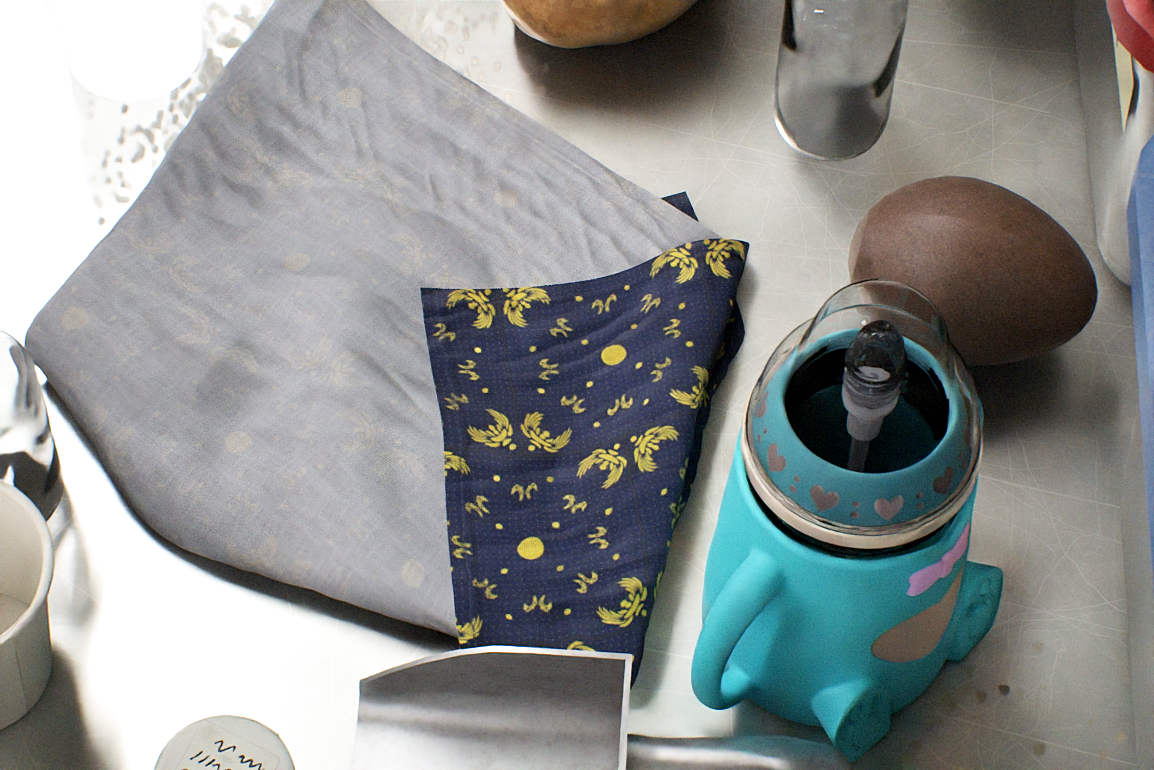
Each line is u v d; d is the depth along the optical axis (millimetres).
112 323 876
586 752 824
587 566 845
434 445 863
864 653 795
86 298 881
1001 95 965
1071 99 964
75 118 951
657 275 906
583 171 941
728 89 964
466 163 941
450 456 861
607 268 919
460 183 935
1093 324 913
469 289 908
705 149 949
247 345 889
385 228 914
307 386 874
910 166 947
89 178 937
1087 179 946
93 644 842
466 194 932
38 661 812
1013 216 866
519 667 811
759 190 940
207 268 906
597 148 949
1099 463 884
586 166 942
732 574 775
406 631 847
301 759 823
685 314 891
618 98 960
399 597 835
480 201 931
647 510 852
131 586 853
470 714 826
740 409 893
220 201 927
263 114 946
